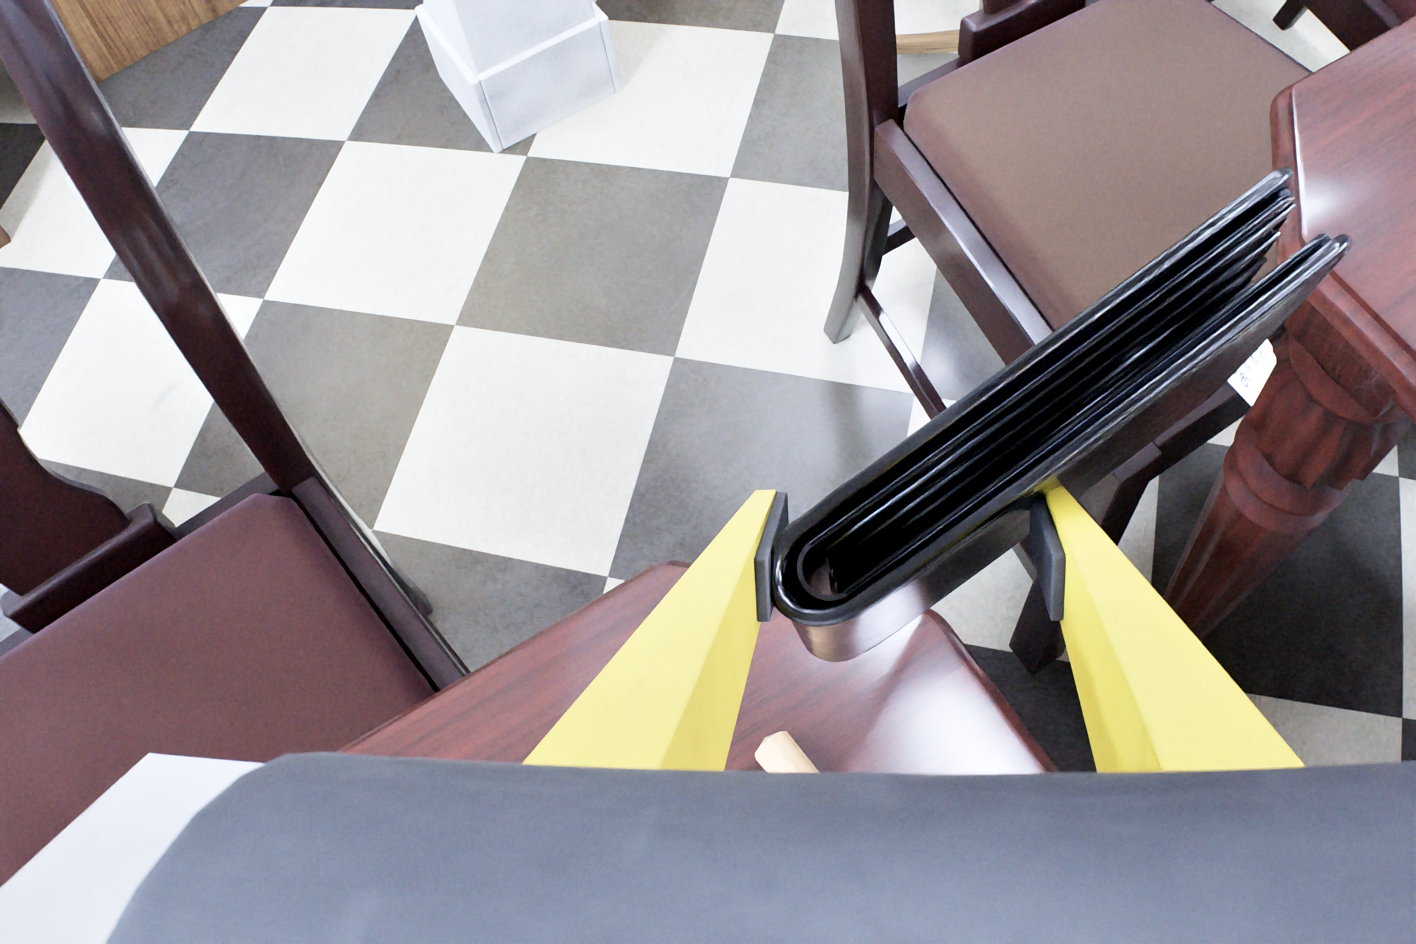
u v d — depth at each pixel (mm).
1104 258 885
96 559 835
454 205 1621
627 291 1516
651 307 1500
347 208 1643
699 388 1435
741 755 450
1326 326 644
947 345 1429
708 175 1599
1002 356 962
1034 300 913
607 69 1650
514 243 1576
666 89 1689
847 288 1289
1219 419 881
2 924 63
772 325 1468
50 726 784
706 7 1770
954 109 977
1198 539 925
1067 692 1210
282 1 1905
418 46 1798
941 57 1669
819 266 1505
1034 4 1015
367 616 817
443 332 1516
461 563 1354
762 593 172
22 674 809
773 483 1363
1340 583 1231
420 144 1689
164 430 1491
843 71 992
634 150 1635
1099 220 903
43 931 62
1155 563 1268
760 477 1369
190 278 724
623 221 1574
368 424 1460
